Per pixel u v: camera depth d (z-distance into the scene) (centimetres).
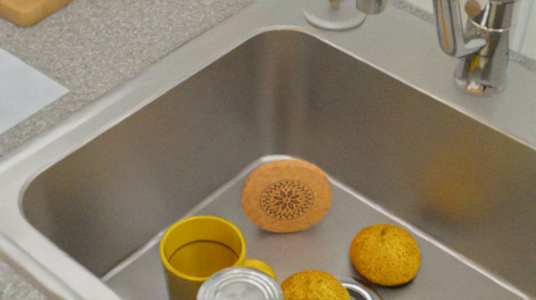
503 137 88.6
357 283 96.4
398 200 102.3
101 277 96.3
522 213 91.3
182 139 97.5
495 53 88.7
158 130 93.9
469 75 91.2
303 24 100.6
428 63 95.8
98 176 89.8
